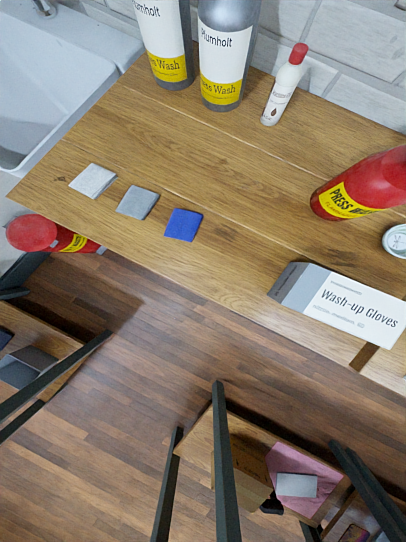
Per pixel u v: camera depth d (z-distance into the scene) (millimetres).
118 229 305
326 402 1141
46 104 617
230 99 292
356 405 1139
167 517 743
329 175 308
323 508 956
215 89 275
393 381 287
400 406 1137
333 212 268
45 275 1200
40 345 1016
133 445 1132
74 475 1123
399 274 298
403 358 289
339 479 964
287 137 313
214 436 810
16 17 374
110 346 1170
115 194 309
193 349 1166
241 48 223
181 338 1170
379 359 290
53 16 372
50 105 627
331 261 300
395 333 234
